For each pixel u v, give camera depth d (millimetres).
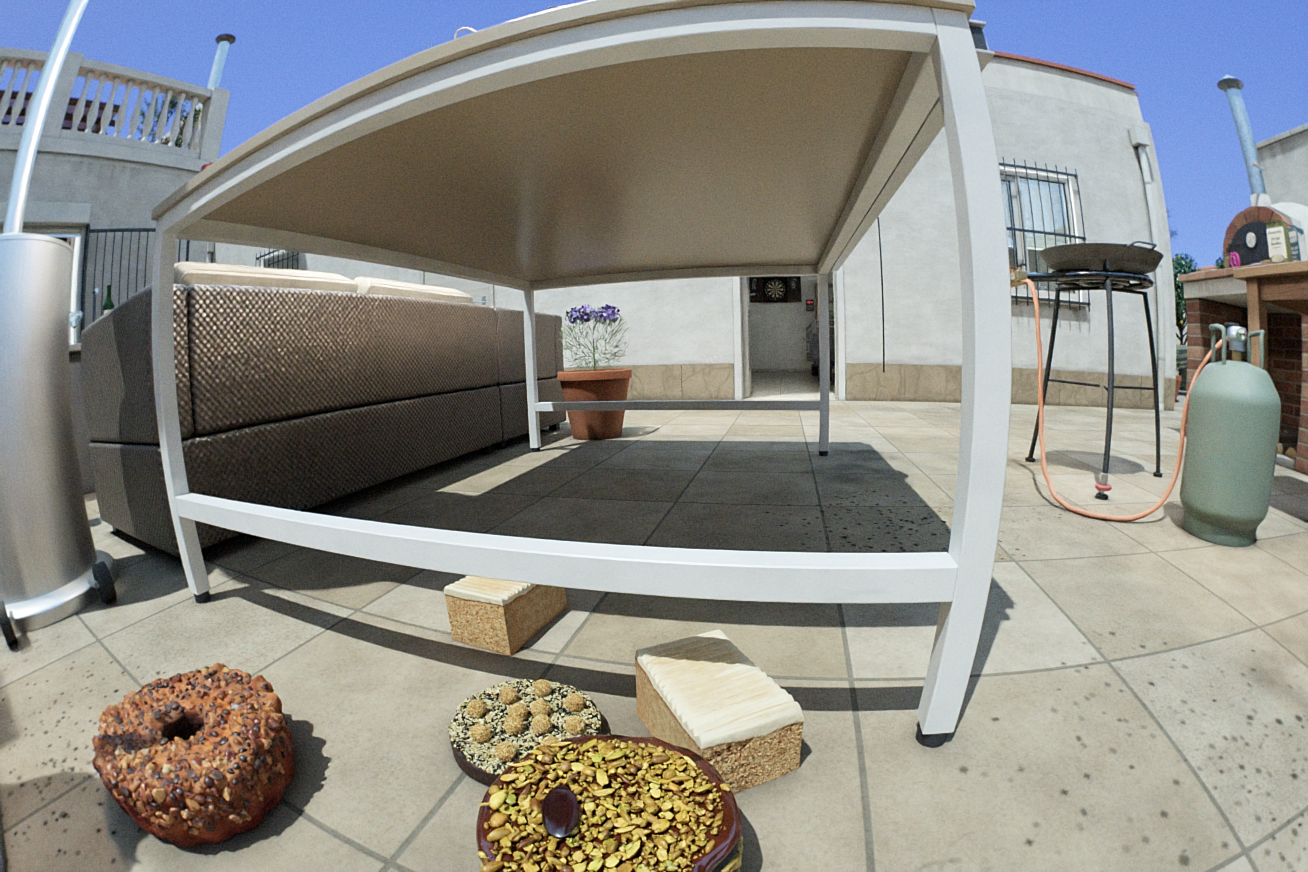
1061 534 985
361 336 1454
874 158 709
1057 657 550
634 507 1425
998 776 380
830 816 383
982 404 391
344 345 1385
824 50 449
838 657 656
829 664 642
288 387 1182
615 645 725
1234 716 287
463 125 617
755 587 464
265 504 1106
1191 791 237
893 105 544
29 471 498
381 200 877
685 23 388
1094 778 325
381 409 1564
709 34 388
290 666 599
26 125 360
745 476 1738
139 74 2512
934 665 452
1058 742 397
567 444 2489
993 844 300
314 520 599
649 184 961
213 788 273
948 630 428
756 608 822
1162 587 642
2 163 1271
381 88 468
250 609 747
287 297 1151
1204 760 261
